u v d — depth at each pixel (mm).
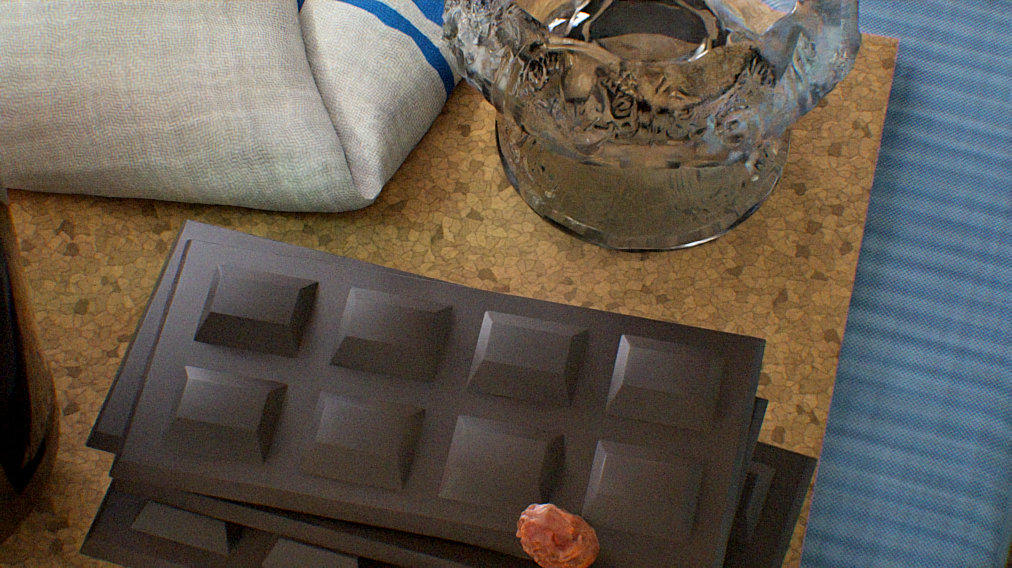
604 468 640
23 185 740
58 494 699
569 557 627
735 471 645
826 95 763
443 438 649
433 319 662
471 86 765
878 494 703
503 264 734
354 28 753
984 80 771
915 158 757
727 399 654
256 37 745
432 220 742
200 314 667
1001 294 734
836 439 711
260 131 730
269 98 735
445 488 640
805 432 707
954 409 716
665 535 634
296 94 737
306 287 669
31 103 731
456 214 743
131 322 725
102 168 732
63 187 738
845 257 735
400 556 651
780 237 738
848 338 727
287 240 739
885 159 757
